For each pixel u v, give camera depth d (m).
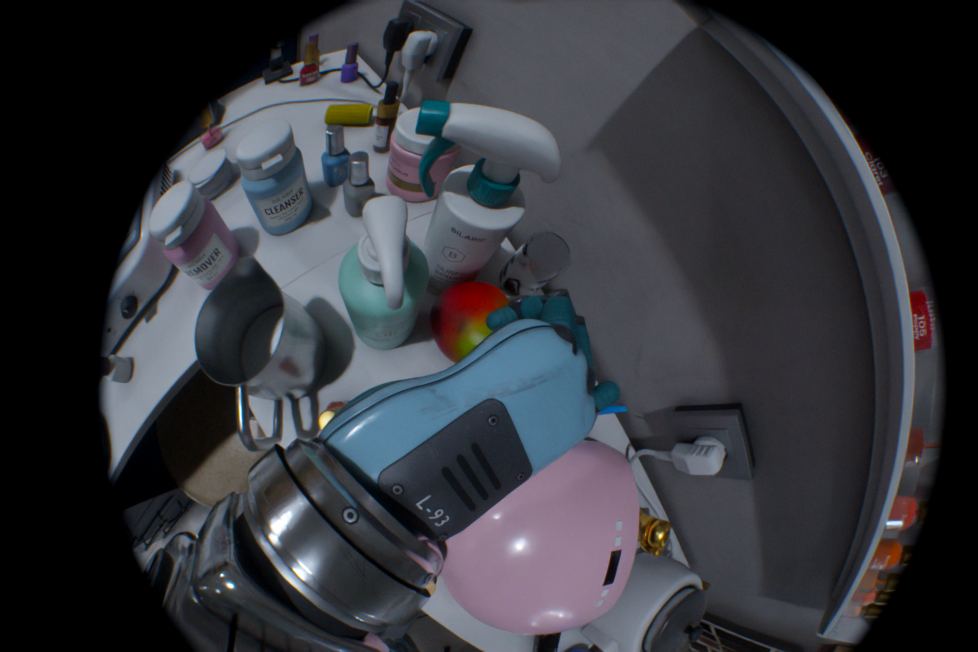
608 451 0.279
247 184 0.121
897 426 0.060
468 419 0.075
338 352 0.228
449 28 0.122
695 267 0.187
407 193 0.248
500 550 0.200
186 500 0.415
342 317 0.231
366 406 0.071
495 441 0.079
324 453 0.060
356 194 0.203
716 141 0.111
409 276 0.157
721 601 0.428
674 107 0.112
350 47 0.149
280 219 0.177
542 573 0.198
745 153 0.102
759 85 0.059
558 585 0.199
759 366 0.185
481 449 0.077
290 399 0.193
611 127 0.155
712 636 0.475
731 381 0.215
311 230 0.215
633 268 0.233
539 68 0.145
